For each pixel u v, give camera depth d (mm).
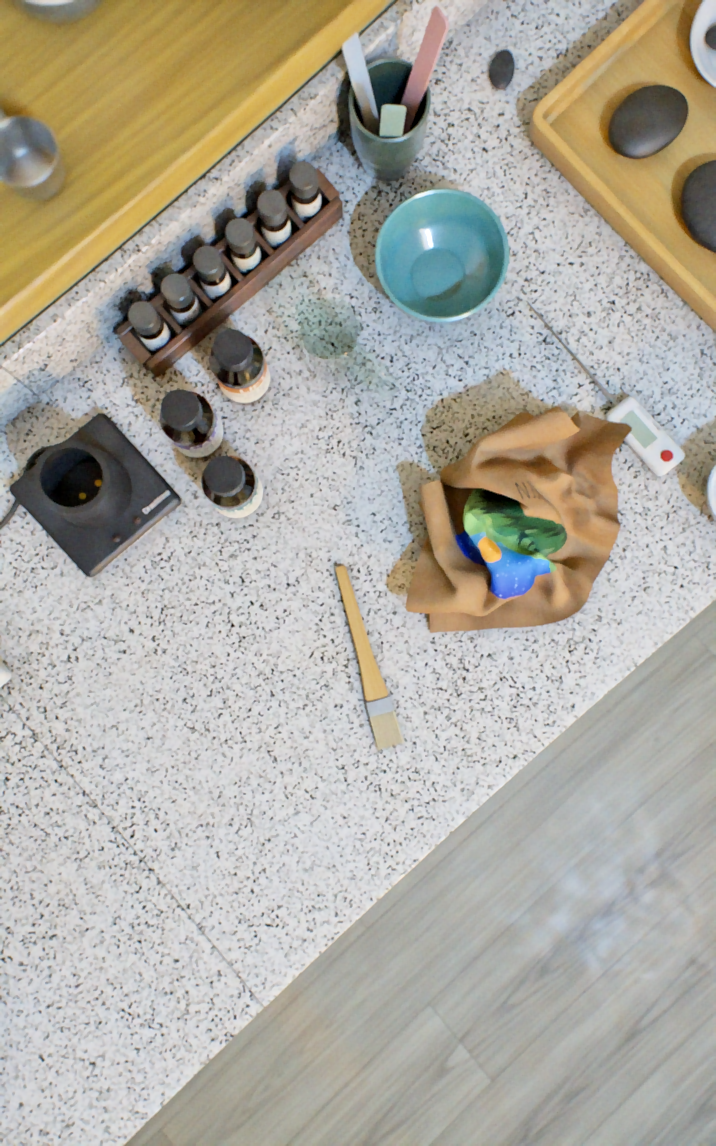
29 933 872
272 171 884
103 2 478
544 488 850
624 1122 1703
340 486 904
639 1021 1716
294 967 868
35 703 888
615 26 938
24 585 897
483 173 928
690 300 904
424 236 910
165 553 899
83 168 472
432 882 1735
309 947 870
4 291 467
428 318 865
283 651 891
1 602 896
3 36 477
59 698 889
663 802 1746
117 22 477
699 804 1745
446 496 895
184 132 473
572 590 880
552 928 1728
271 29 477
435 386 912
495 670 889
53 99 474
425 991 1720
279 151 865
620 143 903
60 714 887
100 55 476
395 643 892
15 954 870
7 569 898
